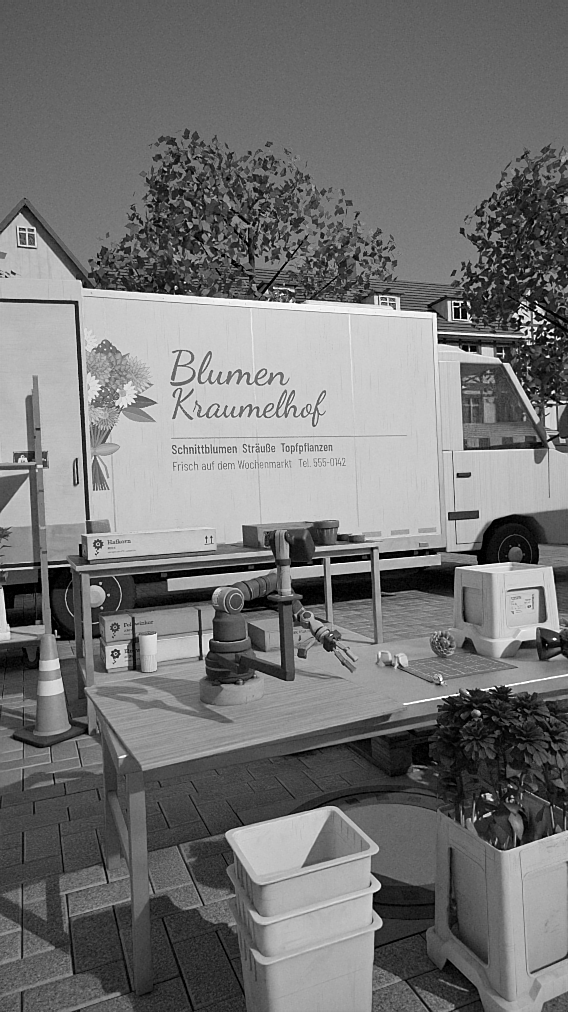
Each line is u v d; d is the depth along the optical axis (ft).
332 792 7.650
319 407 19.212
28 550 15.788
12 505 15.709
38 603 23.764
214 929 5.356
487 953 4.569
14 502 15.719
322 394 19.248
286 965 3.943
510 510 22.048
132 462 17.231
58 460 15.950
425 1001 4.520
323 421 19.257
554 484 22.739
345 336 19.537
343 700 5.442
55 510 15.934
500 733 4.463
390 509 20.063
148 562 10.185
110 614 11.179
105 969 4.963
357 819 7.006
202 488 17.913
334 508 19.370
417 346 20.449
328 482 19.304
